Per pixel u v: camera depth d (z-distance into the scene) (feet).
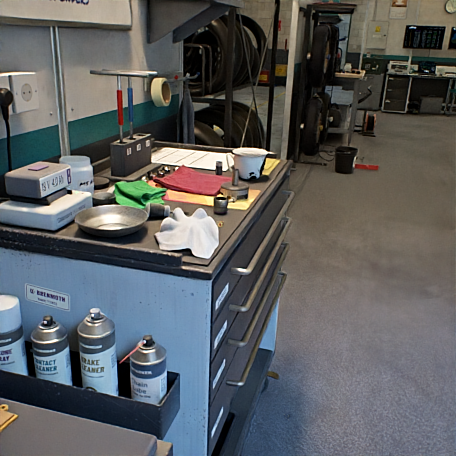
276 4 13.979
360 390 6.545
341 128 21.788
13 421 2.037
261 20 46.148
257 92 41.351
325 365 7.020
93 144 4.957
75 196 3.514
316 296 8.895
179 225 3.178
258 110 31.209
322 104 17.770
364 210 13.525
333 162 18.699
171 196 4.064
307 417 6.041
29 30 3.829
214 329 3.150
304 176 16.634
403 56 32.678
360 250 10.927
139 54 5.648
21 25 3.737
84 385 3.086
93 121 4.898
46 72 4.096
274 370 6.871
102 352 2.973
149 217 3.560
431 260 10.567
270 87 14.842
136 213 3.455
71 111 4.514
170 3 5.600
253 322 3.817
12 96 3.401
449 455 5.566
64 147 4.468
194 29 6.398
